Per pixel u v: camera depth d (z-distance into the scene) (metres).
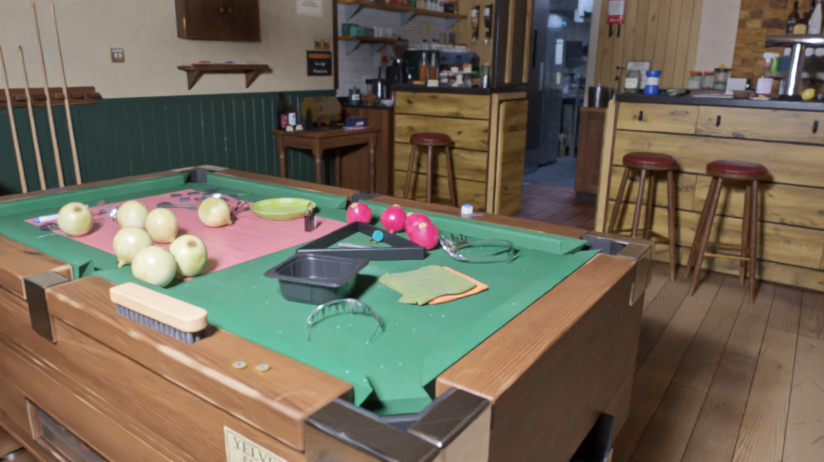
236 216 1.829
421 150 4.813
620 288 1.246
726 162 3.216
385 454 0.655
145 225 1.512
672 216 3.441
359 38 4.980
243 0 4.076
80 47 3.338
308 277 1.283
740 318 3.005
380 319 1.103
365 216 1.692
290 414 0.735
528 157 6.943
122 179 2.194
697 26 5.087
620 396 1.490
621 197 3.593
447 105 4.577
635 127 3.781
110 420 1.093
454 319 1.107
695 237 3.470
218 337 0.933
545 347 0.916
